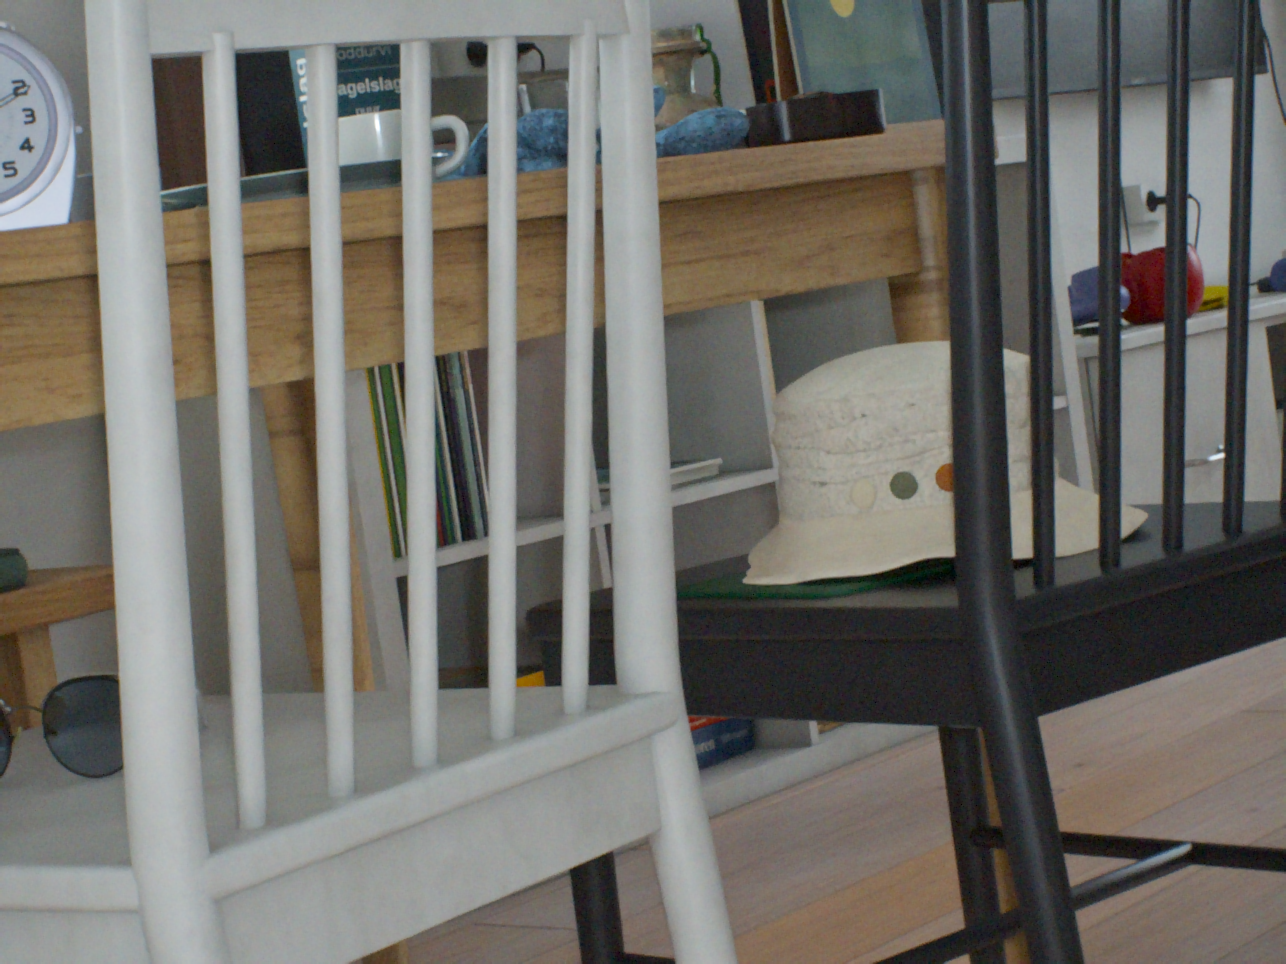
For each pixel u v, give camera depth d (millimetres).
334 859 1368
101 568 2921
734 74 4314
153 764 1270
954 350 1704
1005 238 4229
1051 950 1724
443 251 1920
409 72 1380
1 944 1353
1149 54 5080
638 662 1573
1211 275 5374
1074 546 1902
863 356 1999
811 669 1845
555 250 2005
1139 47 5055
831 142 2192
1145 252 4519
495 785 1450
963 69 1669
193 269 1754
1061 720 3838
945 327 2341
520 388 3441
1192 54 5196
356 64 2409
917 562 1952
